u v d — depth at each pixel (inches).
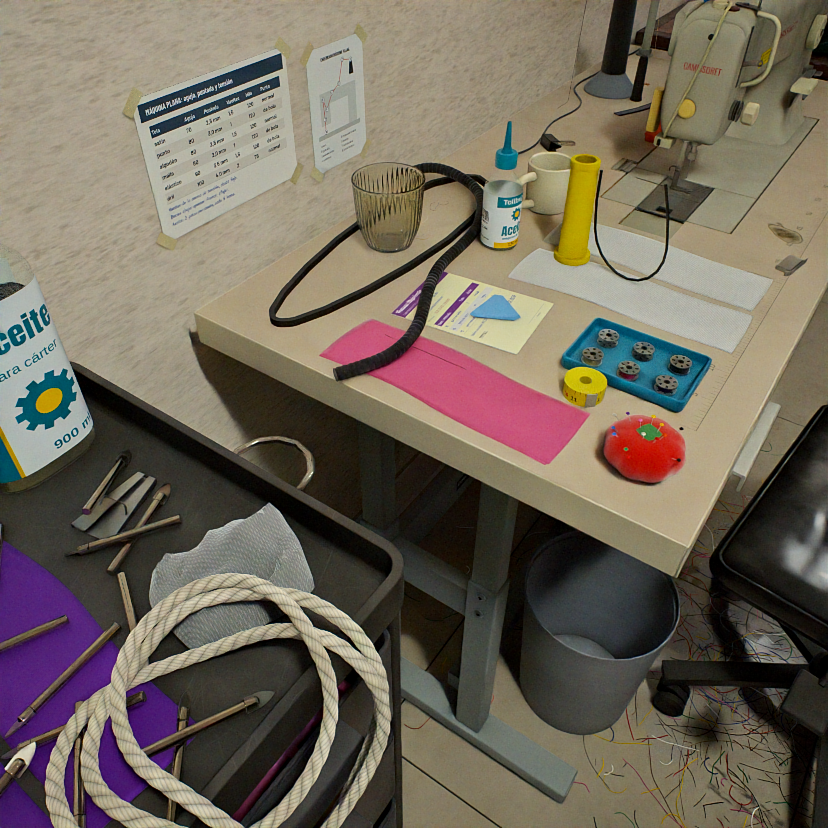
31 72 23.60
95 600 20.50
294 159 35.10
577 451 25.41
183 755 17.10
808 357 78.13
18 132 24.00
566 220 33.43
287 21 31.54
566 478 24.47
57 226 26.44
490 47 45.86
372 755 18.64
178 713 17.73
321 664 17.39
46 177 25.39
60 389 22.78
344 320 31.16
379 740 18.49
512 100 50.92
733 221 37.80
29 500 23.21
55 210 26.14
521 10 47.21
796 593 35.12
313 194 37.39
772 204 39.23
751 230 37.10
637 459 23.57
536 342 30.05
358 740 19.61
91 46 24.89
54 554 21.66
